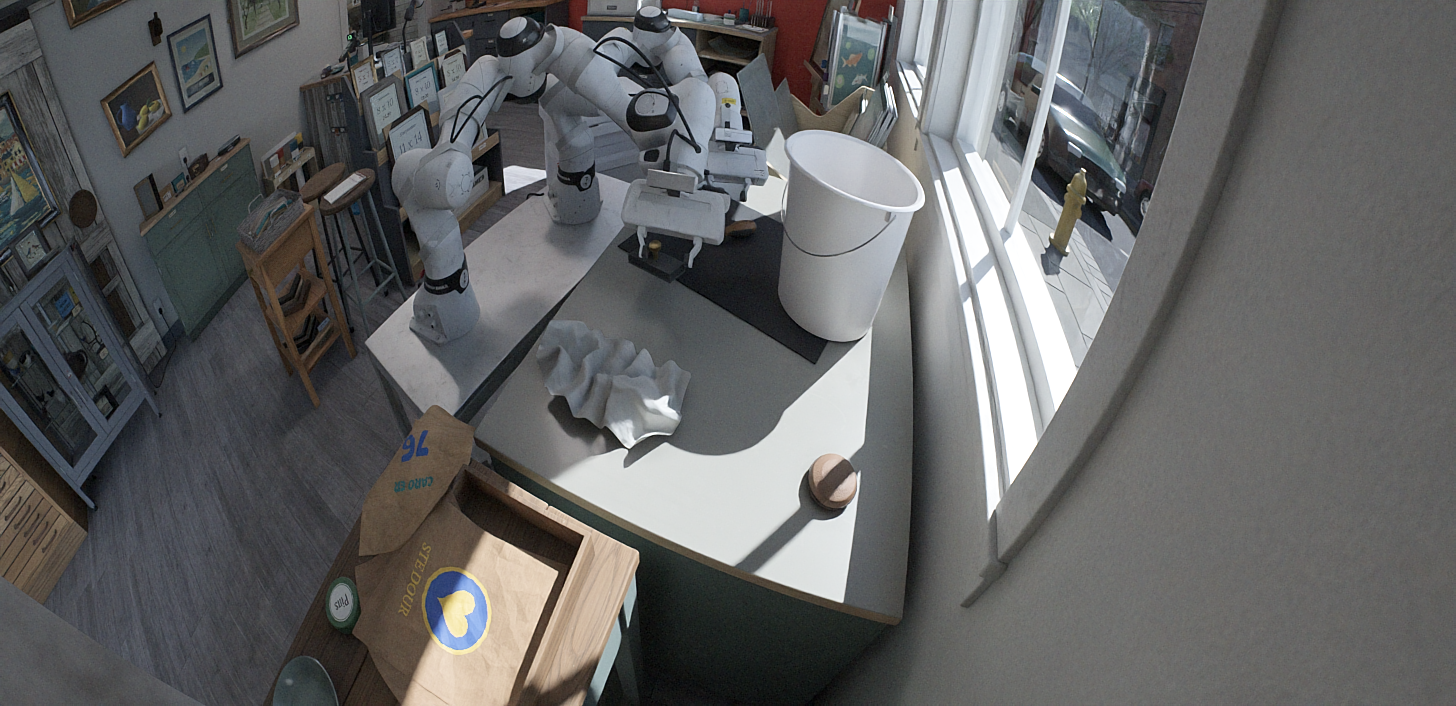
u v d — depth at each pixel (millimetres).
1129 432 231
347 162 2545
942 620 513
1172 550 149
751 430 735
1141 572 175
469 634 429
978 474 490
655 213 854
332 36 2407
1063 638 246
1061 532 304
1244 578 80
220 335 1623
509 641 436
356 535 472
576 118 1254
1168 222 183
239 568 906
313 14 2088
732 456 700
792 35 3205
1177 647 116
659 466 677
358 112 1559
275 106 2061
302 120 2423
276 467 1244
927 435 825
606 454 679
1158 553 162
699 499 648
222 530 956
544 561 509
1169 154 176
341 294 1761
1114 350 255
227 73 1451
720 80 1102
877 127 1258
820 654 698
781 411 765
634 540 664
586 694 482
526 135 3370
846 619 603
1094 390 280
